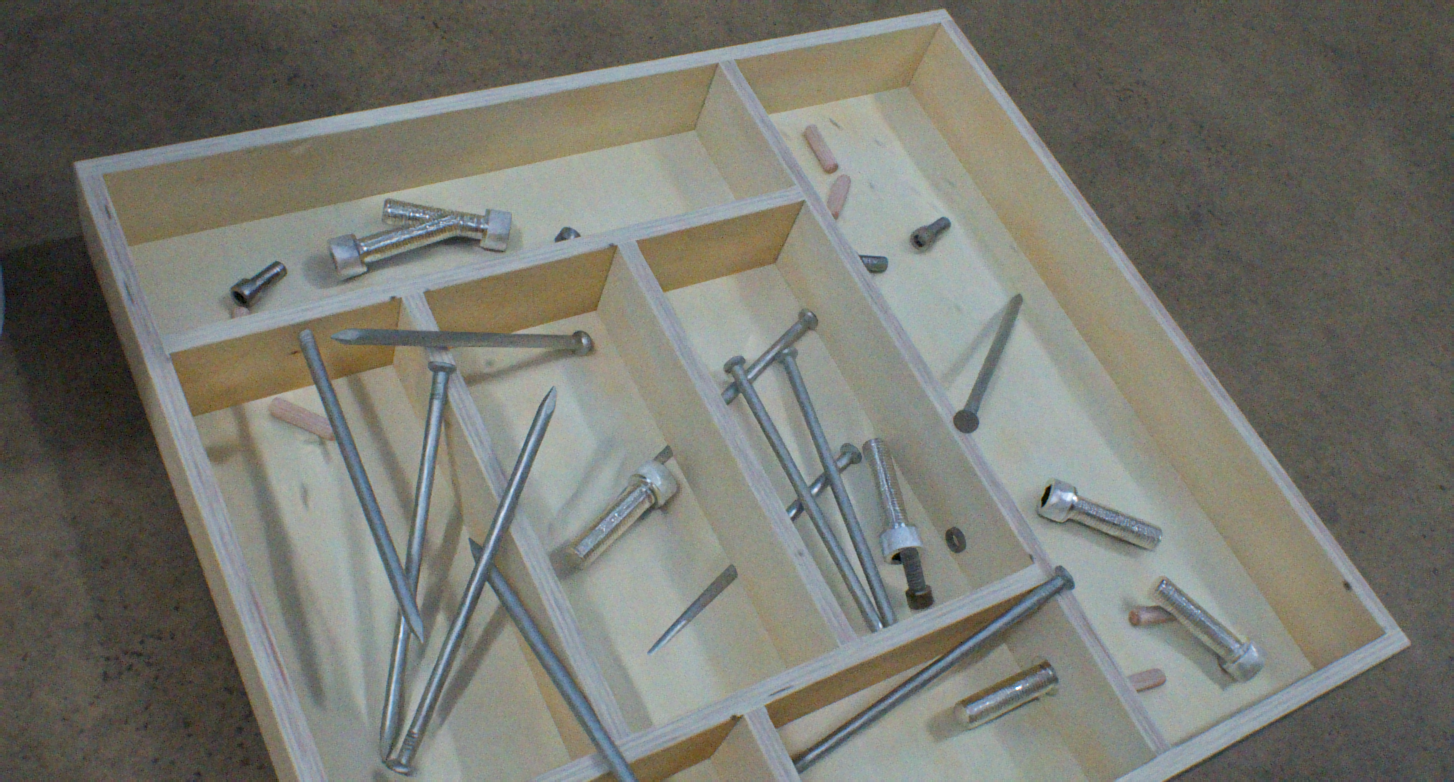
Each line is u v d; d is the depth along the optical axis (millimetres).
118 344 597
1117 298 708
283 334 558
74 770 503
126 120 661
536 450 533
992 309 731
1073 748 599
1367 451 750
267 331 552
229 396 576
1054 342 730
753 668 583
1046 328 734
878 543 633
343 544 564
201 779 512
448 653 520
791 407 661
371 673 538
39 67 664
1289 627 667
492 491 539
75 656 524
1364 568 706
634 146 725
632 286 619
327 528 566
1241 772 624
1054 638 591
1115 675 569
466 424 551
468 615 523
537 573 525
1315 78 920
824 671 535
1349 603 633
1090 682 578
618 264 626
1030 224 749
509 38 753
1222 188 836
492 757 533
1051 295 748
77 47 677
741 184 715
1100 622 642
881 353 646
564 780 485
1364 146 893
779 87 748
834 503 638
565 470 610
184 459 512
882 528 638
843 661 539
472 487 559
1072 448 694
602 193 702
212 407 577
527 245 671
